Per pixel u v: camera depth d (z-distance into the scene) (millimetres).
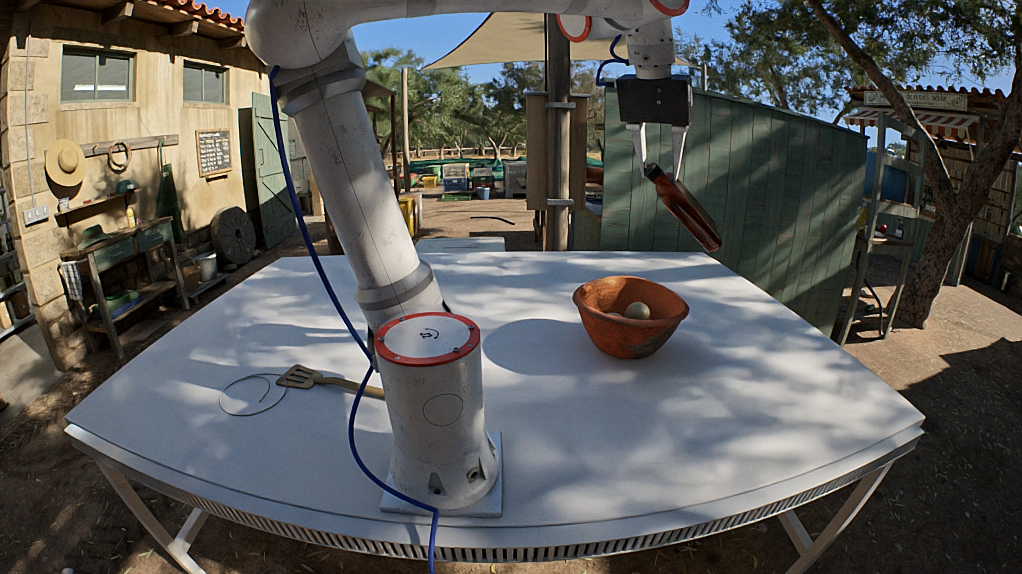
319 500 402
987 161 1122
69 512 595
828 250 1644
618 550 377
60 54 1021
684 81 491
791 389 588
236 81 3549
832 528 558
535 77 15471
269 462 449
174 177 2752
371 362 439
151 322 2290
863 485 505
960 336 1712
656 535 371
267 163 4277
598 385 665
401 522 390
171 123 2572
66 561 411
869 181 1706
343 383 630
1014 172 2026
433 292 497
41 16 702
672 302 779
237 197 3953
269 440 493
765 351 730
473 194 8476
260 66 4011
